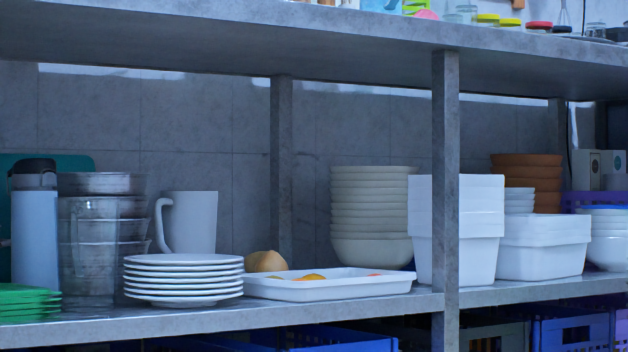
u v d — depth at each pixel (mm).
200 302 1804
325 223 2738
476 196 2181
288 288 1898
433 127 2098
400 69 2464
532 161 2804
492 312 2795
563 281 2308
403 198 2449
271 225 2550
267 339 2377
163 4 1624
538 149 3224
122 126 2397
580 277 2409
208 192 2229
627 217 2493
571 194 2923
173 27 1818
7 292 1596
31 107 2266
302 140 2696
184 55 2201
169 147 2469
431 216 2193
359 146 2806
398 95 2887
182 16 1655
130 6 1591
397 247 2445
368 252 2441
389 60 2292
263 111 2626
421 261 2244
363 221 2434
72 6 1596
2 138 2227
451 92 2082
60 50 2101
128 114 2406
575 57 2201
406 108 2904
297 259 2685
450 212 2079
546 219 2289
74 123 2327
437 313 2087
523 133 3184
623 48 2300
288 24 1764
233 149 2573
